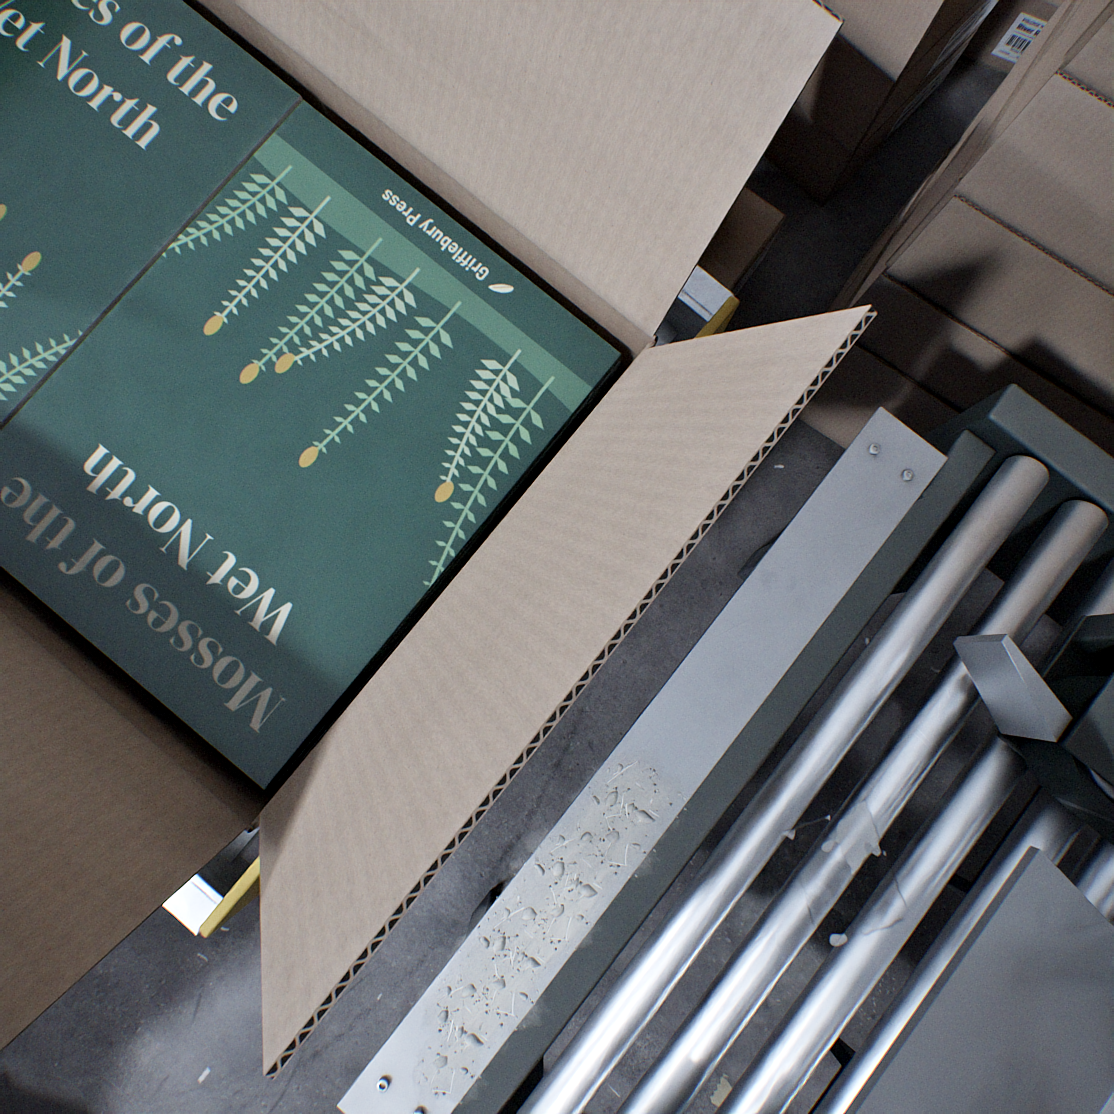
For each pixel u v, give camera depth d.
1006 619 0.533
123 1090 1.169
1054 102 0.589
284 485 0.382
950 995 0.297
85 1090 1.169
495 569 0.331
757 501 1.285
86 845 0.294
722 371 0.288
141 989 1.187
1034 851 0.303
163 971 1.191
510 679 0.254
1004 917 0.301
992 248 0.742
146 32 0.404
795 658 0.528
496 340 0.392
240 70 0.403
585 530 0.287
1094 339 0.763
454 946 1.197
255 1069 1.174
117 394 0.384
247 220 0.395
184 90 0.401
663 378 0.330
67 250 0.391
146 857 0.305
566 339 0.393
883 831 0.517
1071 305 0.743
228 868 0.534
